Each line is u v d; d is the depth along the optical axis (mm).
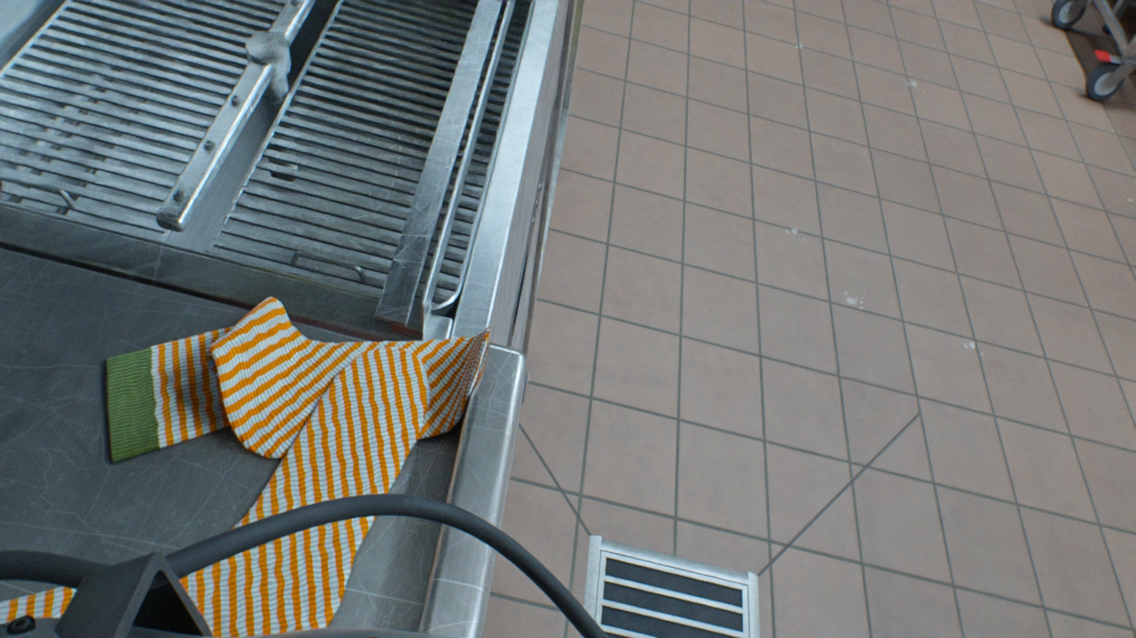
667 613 1414
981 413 1837
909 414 1793
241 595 428
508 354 521
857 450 1707
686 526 1523
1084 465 1804
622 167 2105
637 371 1718
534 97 756
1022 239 2252
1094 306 2140
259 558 441
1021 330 2029
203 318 529
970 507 1676
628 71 2366
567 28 1150
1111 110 2784
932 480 1698
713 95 2377
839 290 1987
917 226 2196
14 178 690
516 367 517
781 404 1740
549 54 825
